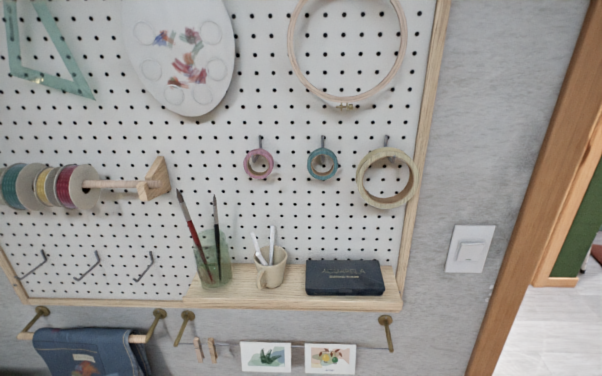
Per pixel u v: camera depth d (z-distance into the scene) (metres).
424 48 0.478
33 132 0.563
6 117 0.552
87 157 0.581
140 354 0.783
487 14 0.476
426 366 0.847
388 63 0.489
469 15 0.477
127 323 0.815
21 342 0.866
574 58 0.491
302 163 0.570
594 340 1.730
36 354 0.888
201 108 0.505
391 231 0.628
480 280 0.707
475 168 0.587
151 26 0.454
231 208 0.618
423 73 0.493
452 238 0.652
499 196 0.611
